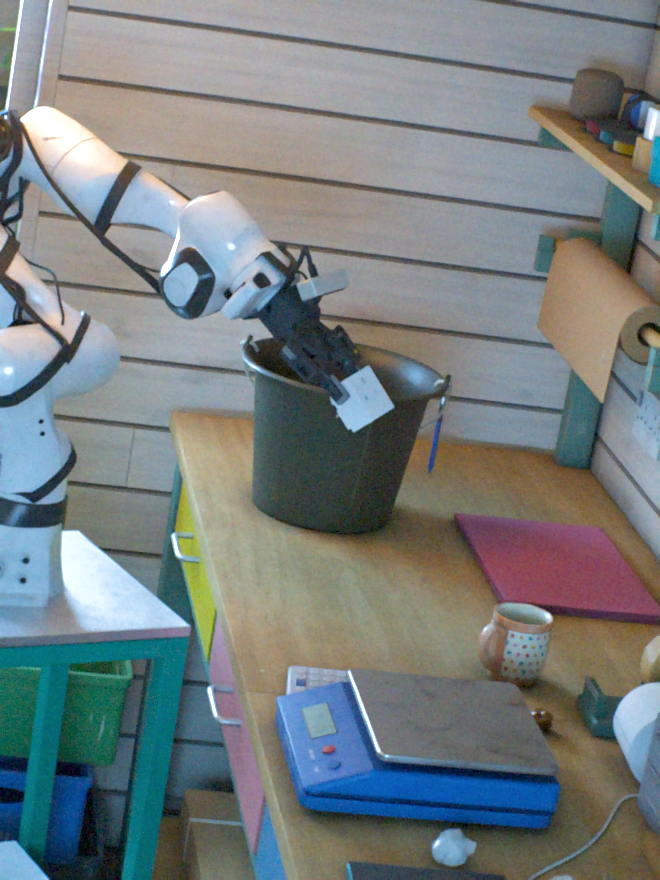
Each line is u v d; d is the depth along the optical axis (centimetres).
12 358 321.3
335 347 321.4
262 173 409.9
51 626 327.9
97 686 395.7
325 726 278.8
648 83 411.9
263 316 320.0
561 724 305.4
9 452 331.0
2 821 395.3
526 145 414.7
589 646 334.6
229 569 340.4
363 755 270.0
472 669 318.8
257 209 411.2
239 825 409.5
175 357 417.3
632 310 352.7
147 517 425.8
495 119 412.4
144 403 419.1
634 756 287.7
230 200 322.5
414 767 268.7
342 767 268.3
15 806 394.7
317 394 353.6
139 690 436.0
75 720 397.3
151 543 427.4
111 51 398.9
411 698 283.2
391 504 368.5
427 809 268.6
